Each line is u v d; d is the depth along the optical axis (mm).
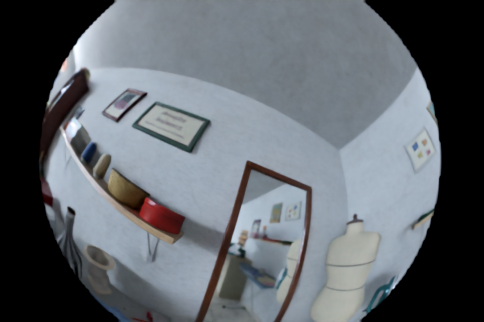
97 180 228
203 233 425
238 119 787
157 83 755
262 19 414
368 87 470
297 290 354
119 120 509
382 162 518
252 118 835
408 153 248
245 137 728
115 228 284
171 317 138
